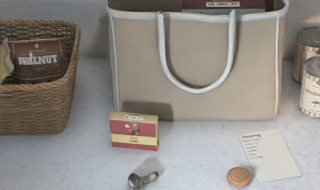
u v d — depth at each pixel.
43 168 1.345
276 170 1.315
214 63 1.329
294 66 1.522
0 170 1.345
